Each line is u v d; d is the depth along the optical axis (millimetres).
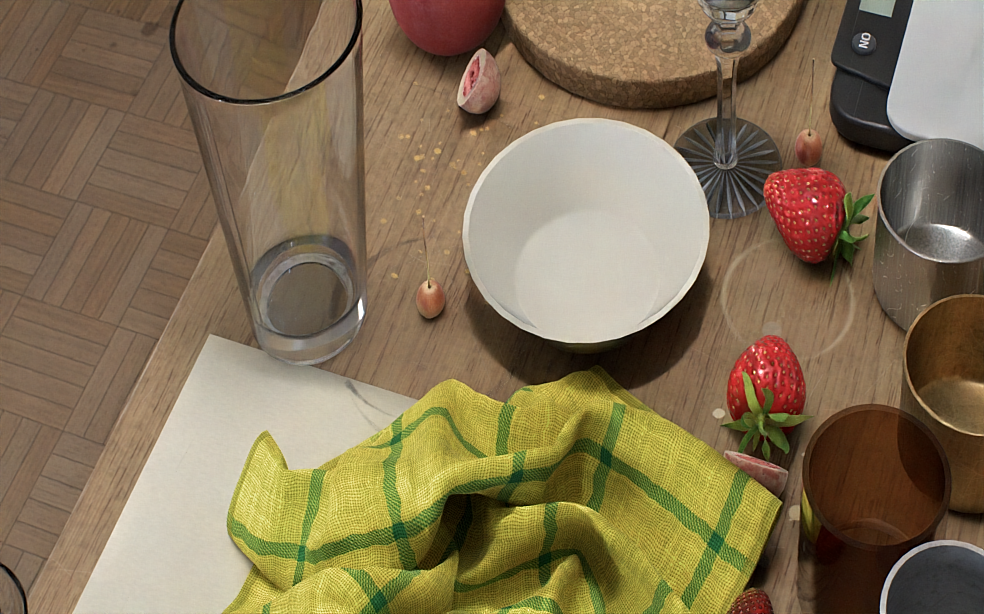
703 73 1036
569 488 887
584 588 875
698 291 973
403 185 1030
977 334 909
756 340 953
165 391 962
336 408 948
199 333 982
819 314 959
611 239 995
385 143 1049
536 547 867
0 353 2050
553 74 1062
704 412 930
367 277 995
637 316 964
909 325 942
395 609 830
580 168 1005
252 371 965
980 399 919
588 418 878
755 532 861
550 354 957
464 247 959
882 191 949
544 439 895
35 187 2188
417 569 873
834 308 961
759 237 991
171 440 944
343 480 860
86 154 2212
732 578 858
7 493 1943
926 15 1039
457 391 908
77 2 2365
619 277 980
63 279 2104
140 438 946
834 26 1076
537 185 1002
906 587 754
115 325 2061
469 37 1059
